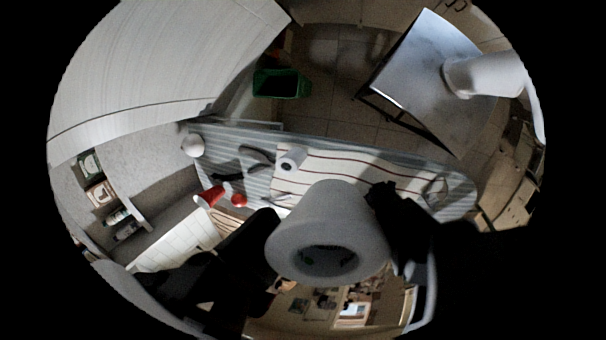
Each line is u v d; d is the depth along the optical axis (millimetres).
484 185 796
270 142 362
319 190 77
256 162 402
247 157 404
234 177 423
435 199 234
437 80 208
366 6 411
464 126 218
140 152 318
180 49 168
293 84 1115
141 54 105
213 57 257
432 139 397
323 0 438
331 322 852
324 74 1039
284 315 1163
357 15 550
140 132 307
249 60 363
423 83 227
